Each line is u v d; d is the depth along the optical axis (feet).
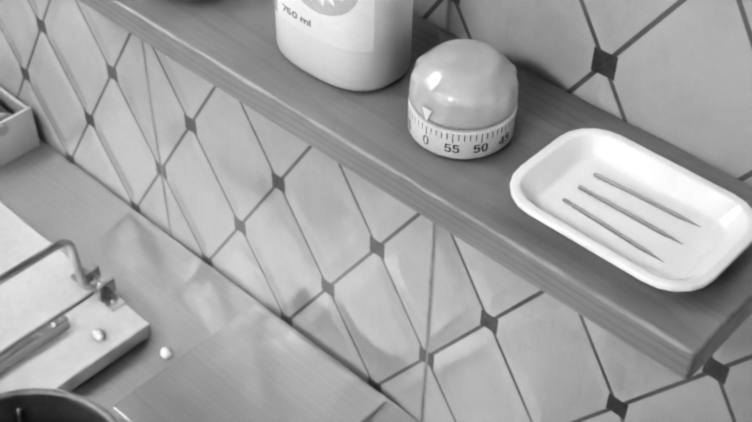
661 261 1.912
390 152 2.140
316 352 3.469
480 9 2.360
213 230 3.727
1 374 3.415
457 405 3.207
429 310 3.064
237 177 3.437
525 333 2.813
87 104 3.919
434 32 2.431
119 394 3.452
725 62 2.003
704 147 2.130
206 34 2.422
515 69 2.112
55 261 3.761
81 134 4.079
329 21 2.176
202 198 3.667
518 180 2.009
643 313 1.847
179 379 3.391
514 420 3.042
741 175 2.102
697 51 2.033
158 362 3.544
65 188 4.134
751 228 1.922
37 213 4.036
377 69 2.232
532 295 2.717
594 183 2.056
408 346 3.233
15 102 4.237
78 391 3.460
